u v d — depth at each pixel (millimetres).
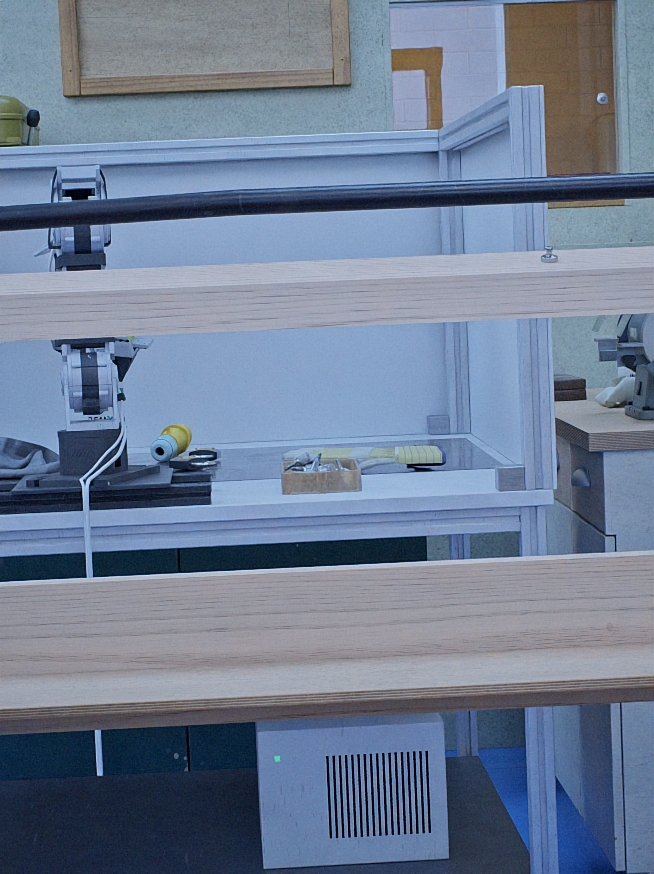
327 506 3172
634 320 4169
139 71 5166
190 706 2106
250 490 3351
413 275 1392
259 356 4227
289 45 5176
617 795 3934
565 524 4361
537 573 2283
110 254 4197
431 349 4242
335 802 3524
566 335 5270
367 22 5192
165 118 5189
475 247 4005
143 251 4200
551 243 5252
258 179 4200
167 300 1380
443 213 4183
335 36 5159
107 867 3580
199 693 2129
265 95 5195
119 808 3965
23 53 5163
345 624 2278
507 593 2283
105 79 5144
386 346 4237
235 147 4162
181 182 4193
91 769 4722
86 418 4220
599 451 3872
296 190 1644
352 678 2171
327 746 3517
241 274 1407
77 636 2267
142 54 5163
